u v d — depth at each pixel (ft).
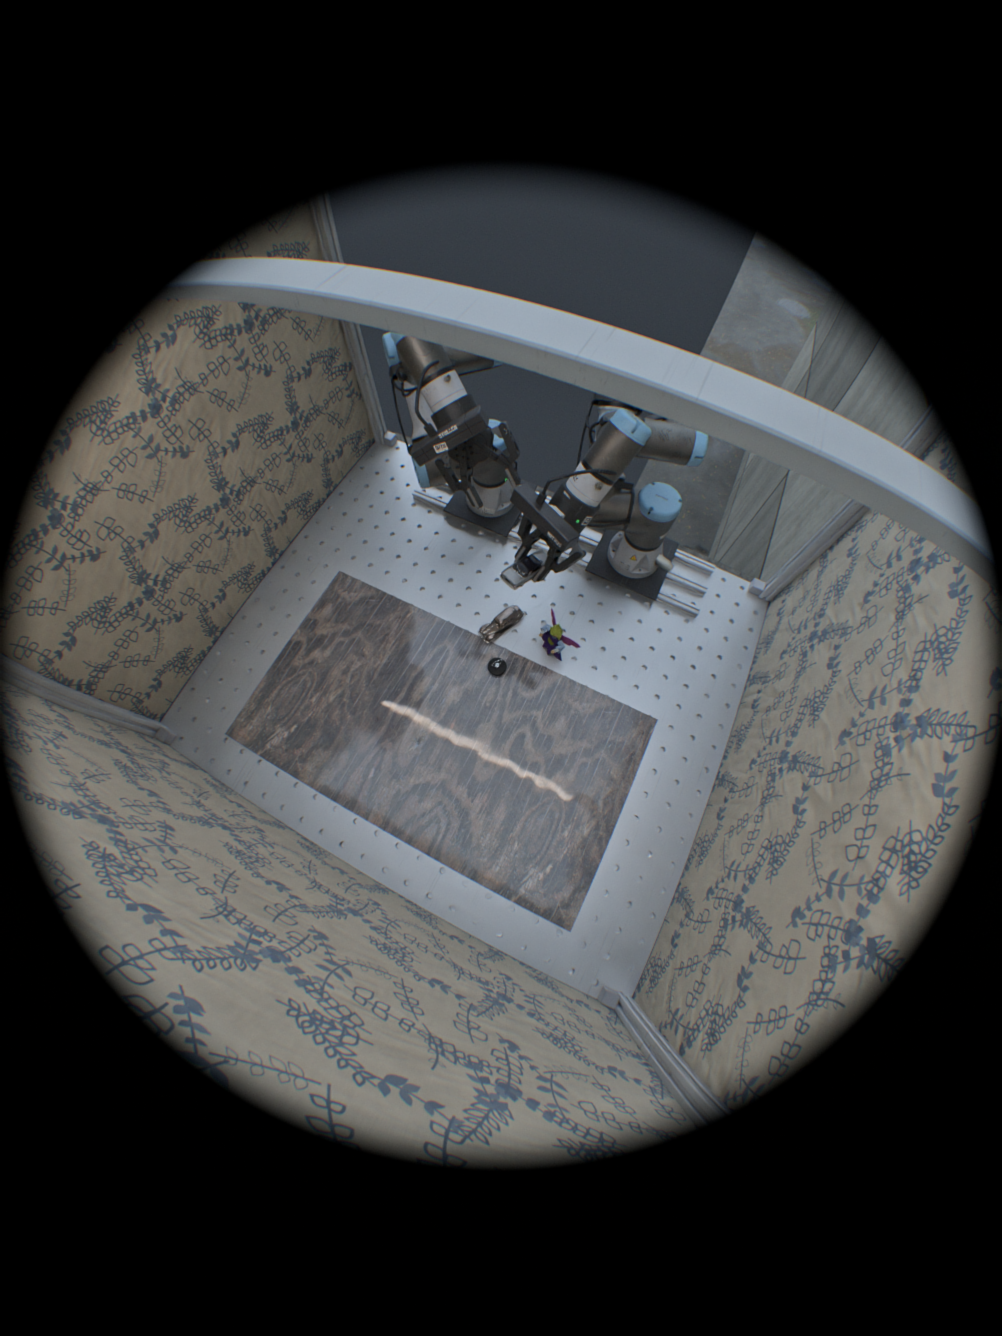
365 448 3.925
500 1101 1.013
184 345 2.014
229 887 1.471
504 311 0.677
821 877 1.504
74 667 2.244
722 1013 1.618
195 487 2.537
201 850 1.633
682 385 0.613
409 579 3.477
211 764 2.956
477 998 1.676
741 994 1.578
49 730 1.699
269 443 2.913
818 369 20.410
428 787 2.912
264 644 3.279
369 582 3.467
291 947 1.311
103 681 2.473
